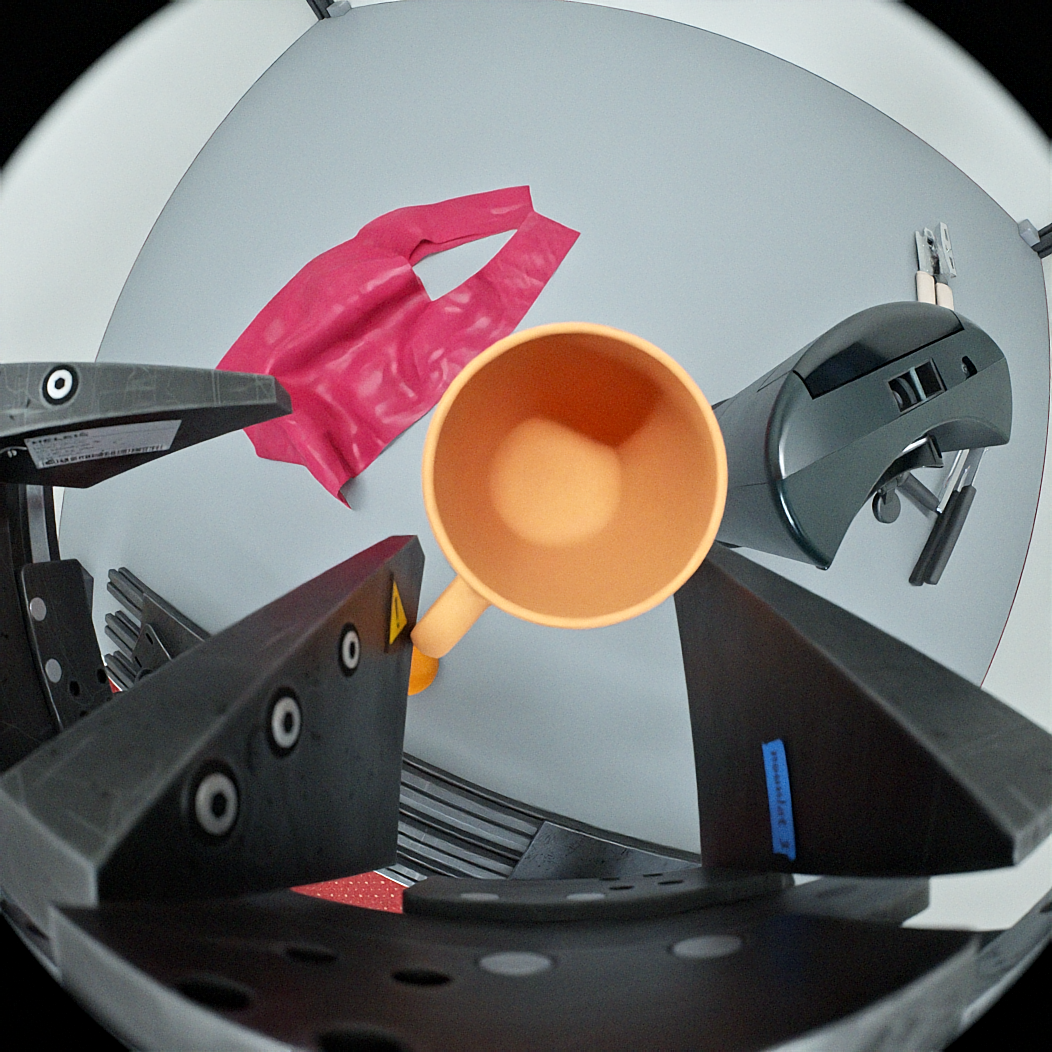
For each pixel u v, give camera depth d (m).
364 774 0.064
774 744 0.053
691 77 0.316
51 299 0.286
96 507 0.427
